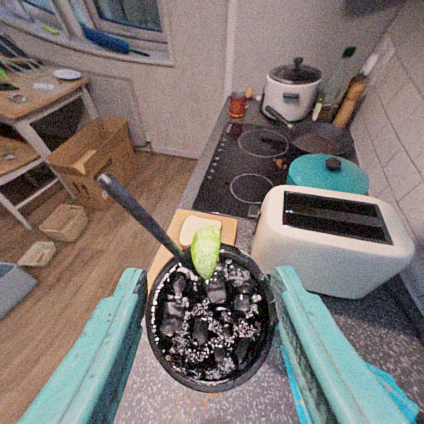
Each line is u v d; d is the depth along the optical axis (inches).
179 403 16.44
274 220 17.52
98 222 72.70
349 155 35.66
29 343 51.77
